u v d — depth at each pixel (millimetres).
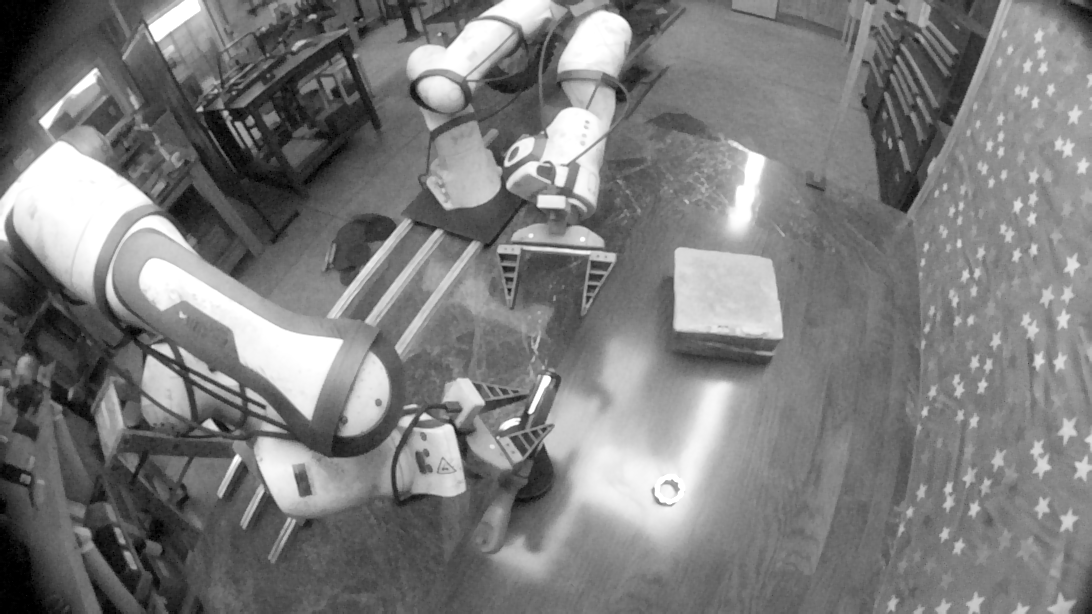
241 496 661
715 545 576
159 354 233
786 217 936
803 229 911
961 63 921
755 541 569
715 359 755
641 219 961
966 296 555
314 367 237
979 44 797
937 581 338
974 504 345
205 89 4551
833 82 2868
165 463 1490
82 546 484
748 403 701
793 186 995
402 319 874
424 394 773
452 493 337
